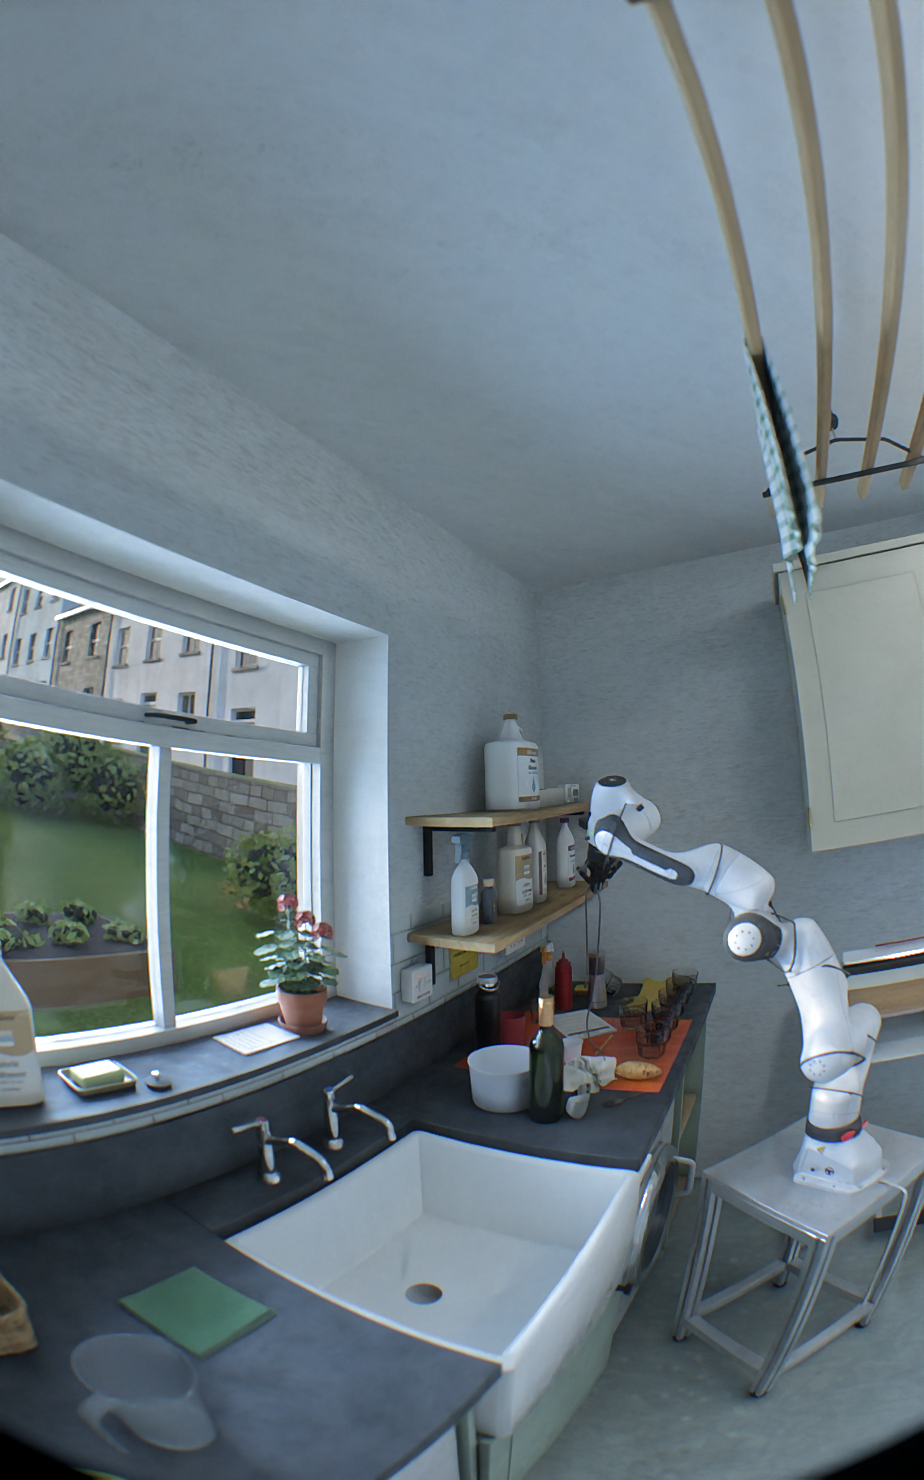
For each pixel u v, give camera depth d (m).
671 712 2.027
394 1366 0.229
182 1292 0.300
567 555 2.086
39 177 0.610
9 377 0.709
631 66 0.546
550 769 2.189
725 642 2.001
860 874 1.513
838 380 1.122
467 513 1.762
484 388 1.209
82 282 0.829
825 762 1.401
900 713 1.324
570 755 2.167
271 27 0.483
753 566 2.024
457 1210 0.772
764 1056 1.432
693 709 1.990
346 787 1.420
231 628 1.276
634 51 0.525
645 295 0.947
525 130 0.653
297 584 1.236
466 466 1.509
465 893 1.301
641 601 2.208
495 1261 0.616
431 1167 0.839
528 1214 0.712
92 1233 0.364
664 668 2.089
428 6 0.478
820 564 1.566
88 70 0.475
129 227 0.744
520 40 0.523
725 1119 1.390
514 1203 0.735
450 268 0.899
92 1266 0.290
